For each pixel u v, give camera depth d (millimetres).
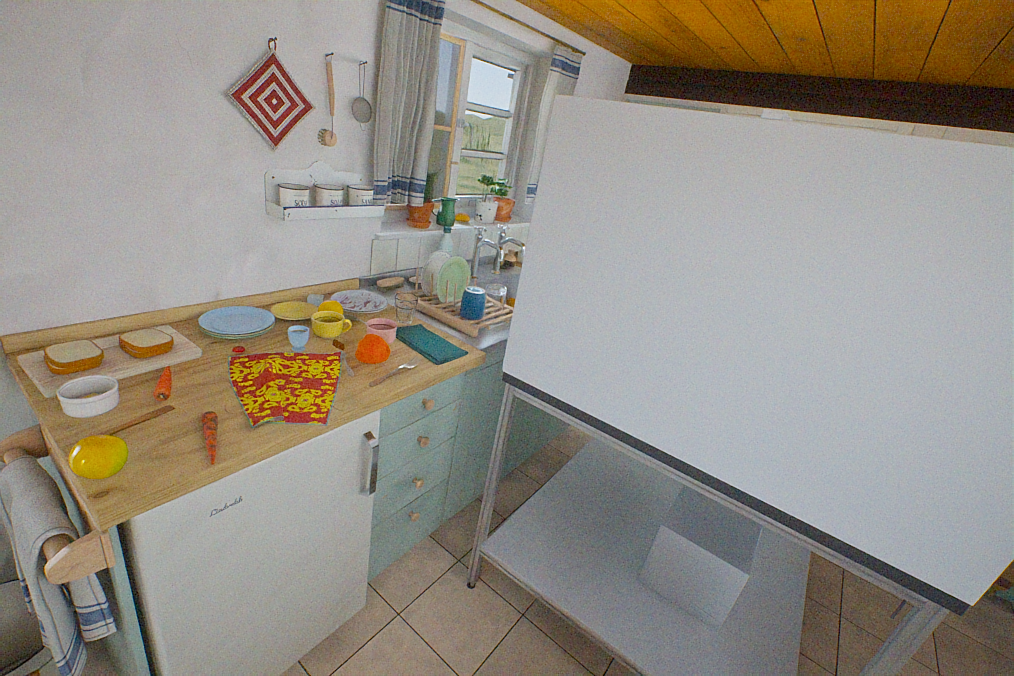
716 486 1024
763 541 1794
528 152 2462
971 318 714
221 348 1206
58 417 884
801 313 846
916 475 801
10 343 1038
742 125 832
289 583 1154
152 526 814
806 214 807
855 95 2178
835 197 778
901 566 846
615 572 1554
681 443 1042
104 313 1171
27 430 925
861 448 840
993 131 1930
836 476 875
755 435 944
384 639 1461
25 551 827
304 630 1276
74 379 922
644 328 1030
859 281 785
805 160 790
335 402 1068
